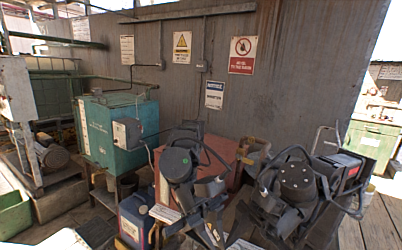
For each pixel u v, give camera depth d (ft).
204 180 1.118
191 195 1.216
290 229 1.120
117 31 8.507
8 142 7.744
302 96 4.894
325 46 4.396
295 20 4.614
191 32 6.334
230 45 5.673
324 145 4.852
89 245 4.927
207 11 5.683
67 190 6.055
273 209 1.011
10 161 6.735
